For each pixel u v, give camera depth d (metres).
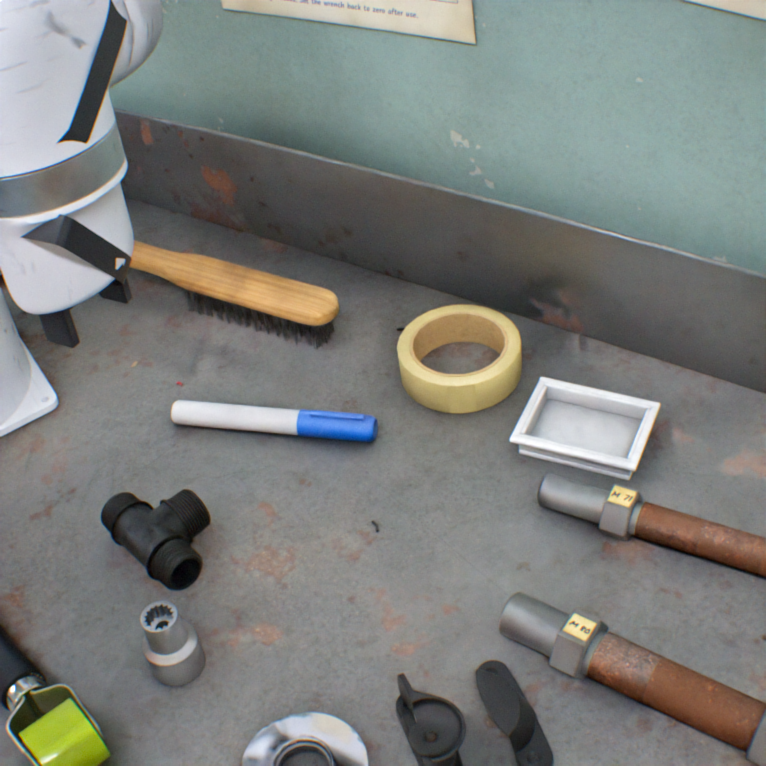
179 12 0.833
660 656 0.547
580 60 0.669
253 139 0.878
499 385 0.719
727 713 0.516
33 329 0.840
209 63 0.850
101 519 0.665
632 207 0.717
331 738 0.550
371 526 0.663
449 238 0.778
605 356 0.748
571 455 0.667
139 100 0.925
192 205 0.916
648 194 0.704
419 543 0.650
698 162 0.667
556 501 0.640
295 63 0.802
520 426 0.687
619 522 0.619
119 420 0.755
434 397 0.721
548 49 0.677
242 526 0.674
